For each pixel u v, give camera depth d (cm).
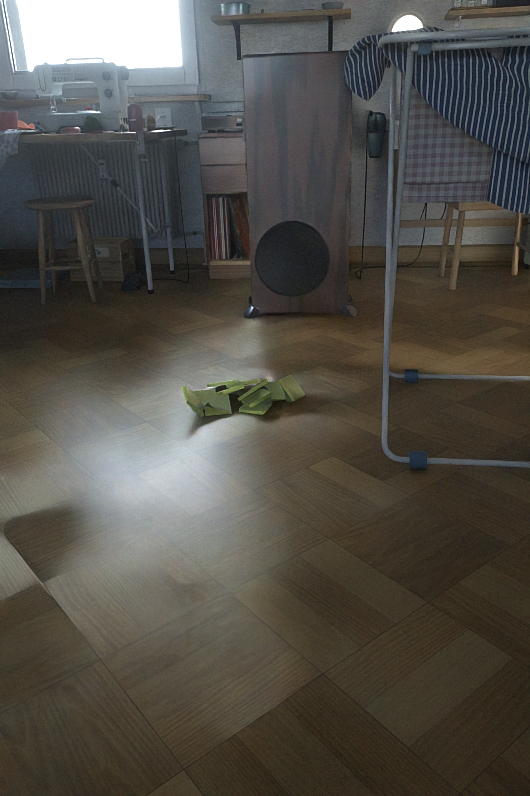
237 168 328.5
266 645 108.7
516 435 175.3
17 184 390.2
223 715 96.4
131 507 148.5
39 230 305.8
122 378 222.9
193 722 95.5
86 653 108.4
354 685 100.7
